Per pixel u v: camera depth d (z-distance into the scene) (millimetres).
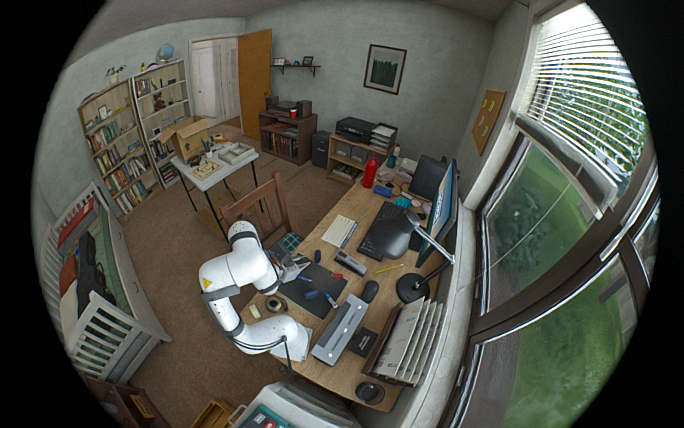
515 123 588
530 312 270
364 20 1487
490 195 849
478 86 1405
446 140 1947
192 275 1322
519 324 286
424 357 412
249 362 946
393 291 789
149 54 991
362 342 601
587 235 169
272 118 2809
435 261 927
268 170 2609
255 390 797
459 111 1678
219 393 689
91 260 502
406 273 863
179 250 1461
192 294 1198
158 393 433
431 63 1516
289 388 574
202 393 634
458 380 345
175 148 1286
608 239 102
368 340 608
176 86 1672
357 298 692
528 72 439
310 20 1692
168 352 753
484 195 916
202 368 787
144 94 1171
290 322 415
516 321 303
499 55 803
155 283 1127
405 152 2303
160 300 1039
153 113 1443
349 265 858
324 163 2669
